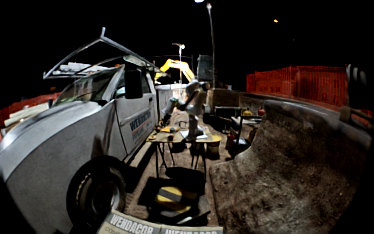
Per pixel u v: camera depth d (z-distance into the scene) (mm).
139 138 1630
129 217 460
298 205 254
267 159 793
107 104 899
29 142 154
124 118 1217
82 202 403
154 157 2126
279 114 726
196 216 761
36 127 243
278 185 544
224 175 1300
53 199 177
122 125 1172
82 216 326
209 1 3253
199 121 4514
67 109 558
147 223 440
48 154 271
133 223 419
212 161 1951
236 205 783
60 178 309
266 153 827
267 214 433
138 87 961
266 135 873
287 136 600
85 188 496
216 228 398
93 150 693
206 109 4147
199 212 807
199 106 1182
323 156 240
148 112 2037
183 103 1061
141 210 939
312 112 365
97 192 639
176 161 2002
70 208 326
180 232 390
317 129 318
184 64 7770
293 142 526
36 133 223
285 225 220
